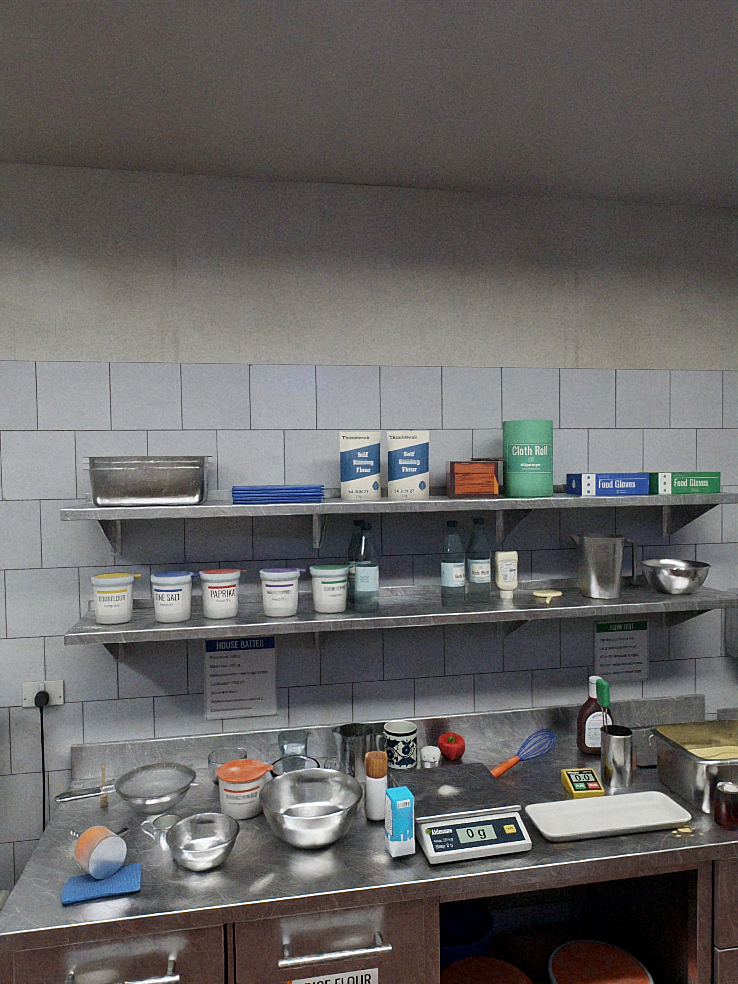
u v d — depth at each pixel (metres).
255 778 1.770
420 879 1.506
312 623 1.841
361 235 2.133
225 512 1.790
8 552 1.977
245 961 1.449
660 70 1.525
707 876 1.669
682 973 1.770
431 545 2.205
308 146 1.866
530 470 2.011
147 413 2.033
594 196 2.243
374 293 2.147
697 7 1.314
